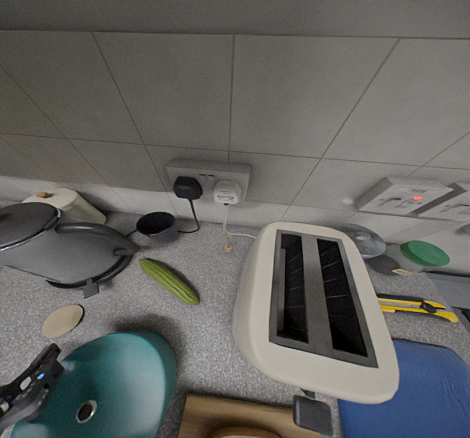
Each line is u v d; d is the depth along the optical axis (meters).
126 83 0.208
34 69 0.209
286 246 0.316
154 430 0.187
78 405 0.198
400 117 0.200
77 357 0.230
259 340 0.167
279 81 0.185
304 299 0.199
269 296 0.198
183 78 0.195
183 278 0.381
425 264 0.315
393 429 0.227
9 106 0.259
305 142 0.244
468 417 0.237
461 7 0.134
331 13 0.145
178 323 0.316
